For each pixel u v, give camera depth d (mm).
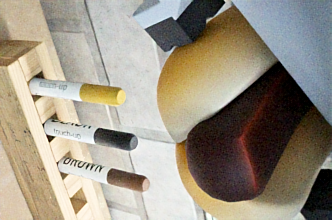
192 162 143
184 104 150
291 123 162
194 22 153
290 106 163
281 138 151
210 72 144
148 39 468
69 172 480
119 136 418
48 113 464
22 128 459
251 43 147
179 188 547
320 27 107
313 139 180
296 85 172
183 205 557
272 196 151
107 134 425
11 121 464
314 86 120
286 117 157
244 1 116
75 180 500
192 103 148
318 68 115
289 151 170
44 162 468
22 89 439
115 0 468
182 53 154
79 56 534
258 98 153
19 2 492
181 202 557
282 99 160
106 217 625
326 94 119
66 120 482
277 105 155
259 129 140
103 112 556
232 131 136
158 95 164
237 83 141
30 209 528
